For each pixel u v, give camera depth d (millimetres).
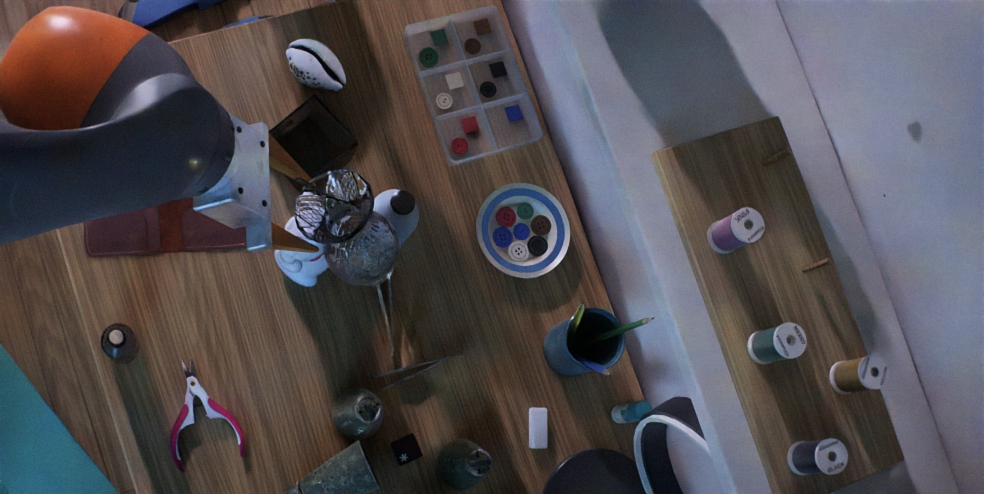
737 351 866
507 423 1385
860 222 931
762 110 927
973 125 778
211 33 1384
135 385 1281
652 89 904
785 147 912
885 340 915
